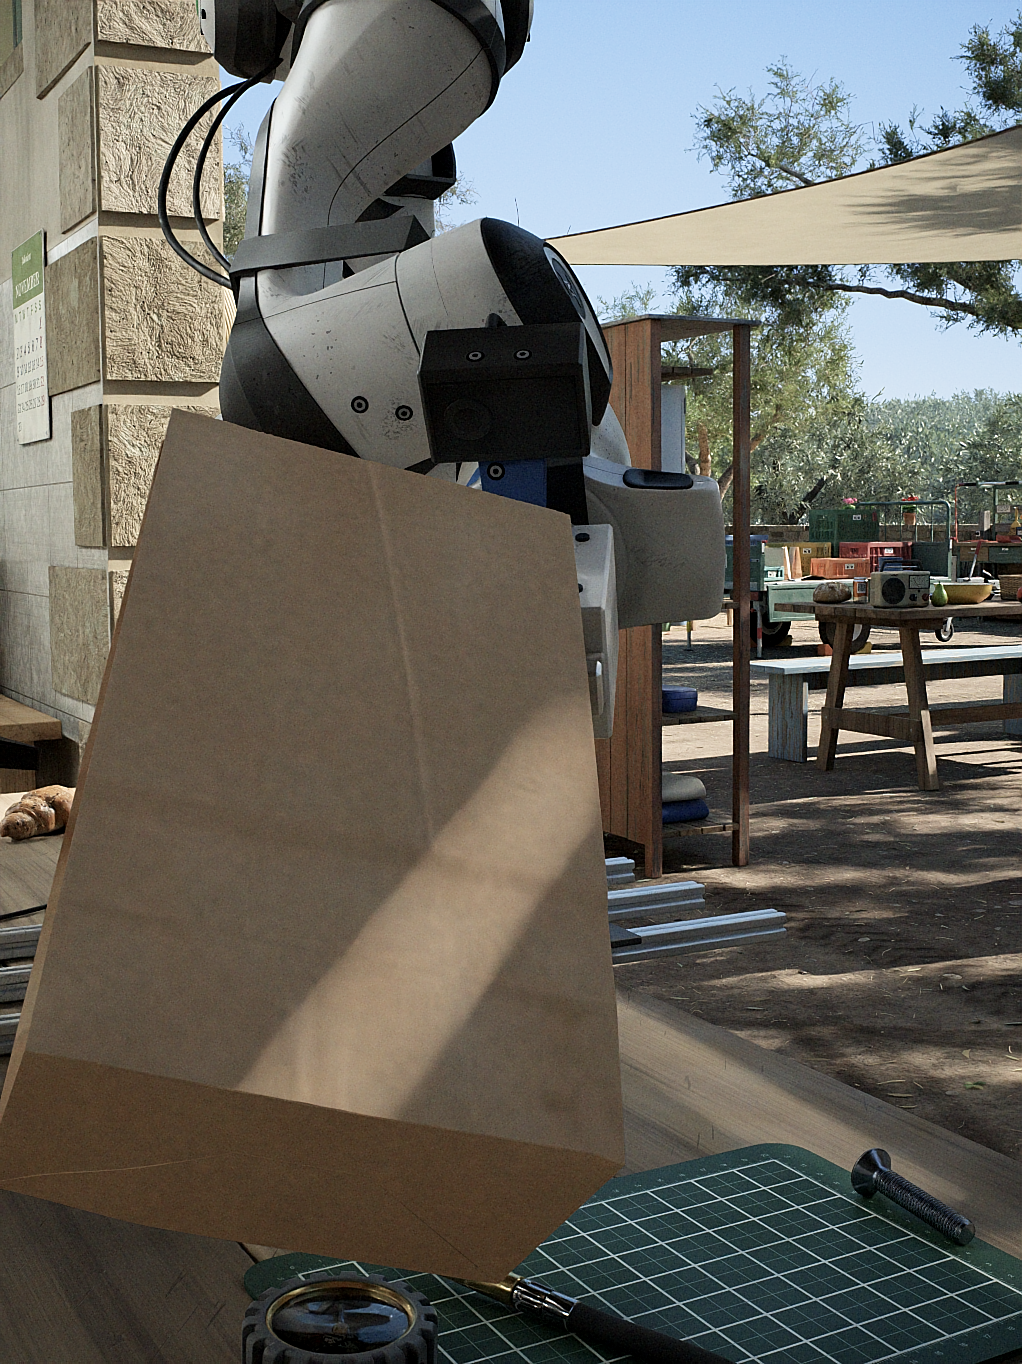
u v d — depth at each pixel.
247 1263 0.708
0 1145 0.419
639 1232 0.728
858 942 4.308
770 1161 0.807
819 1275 0.683
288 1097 0.389
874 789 6.747
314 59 0.860
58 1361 0.624
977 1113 3.052
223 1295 0.678
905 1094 3.150
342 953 0.425
